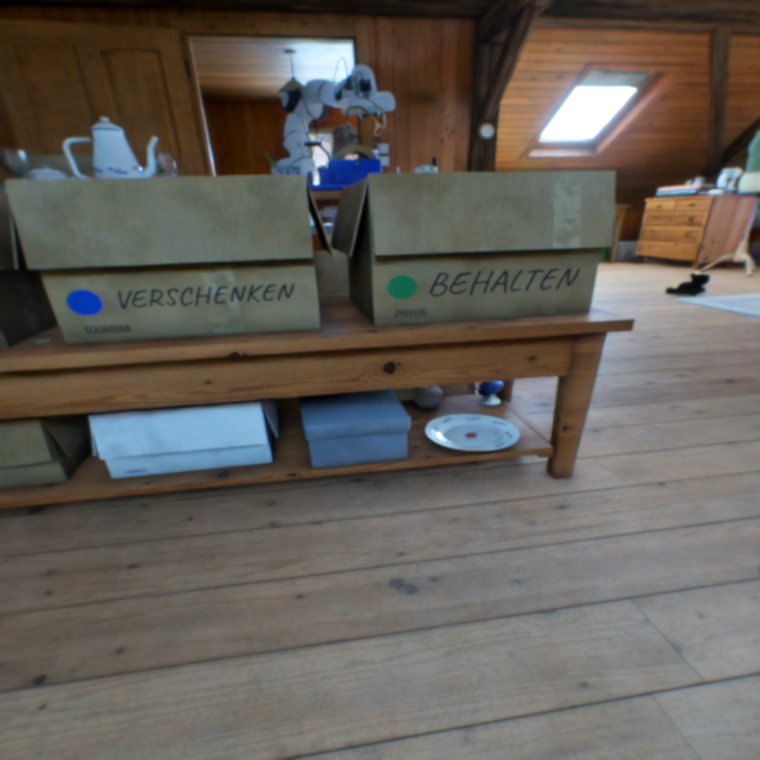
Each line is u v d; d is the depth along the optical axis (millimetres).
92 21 2805
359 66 1855
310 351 812
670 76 3982
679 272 4466
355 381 853
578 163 5155
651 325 2419
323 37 3025
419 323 844
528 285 845
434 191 735
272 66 4326
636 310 2793
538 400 1484
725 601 703
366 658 628
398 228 741
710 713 548
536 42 3470
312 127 5822
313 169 2313
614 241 843
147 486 898
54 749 528
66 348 741
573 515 915
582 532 865
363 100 1819
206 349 742
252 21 2922
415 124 3333
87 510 972
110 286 736
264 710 565
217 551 841
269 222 710
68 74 2793
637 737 525
